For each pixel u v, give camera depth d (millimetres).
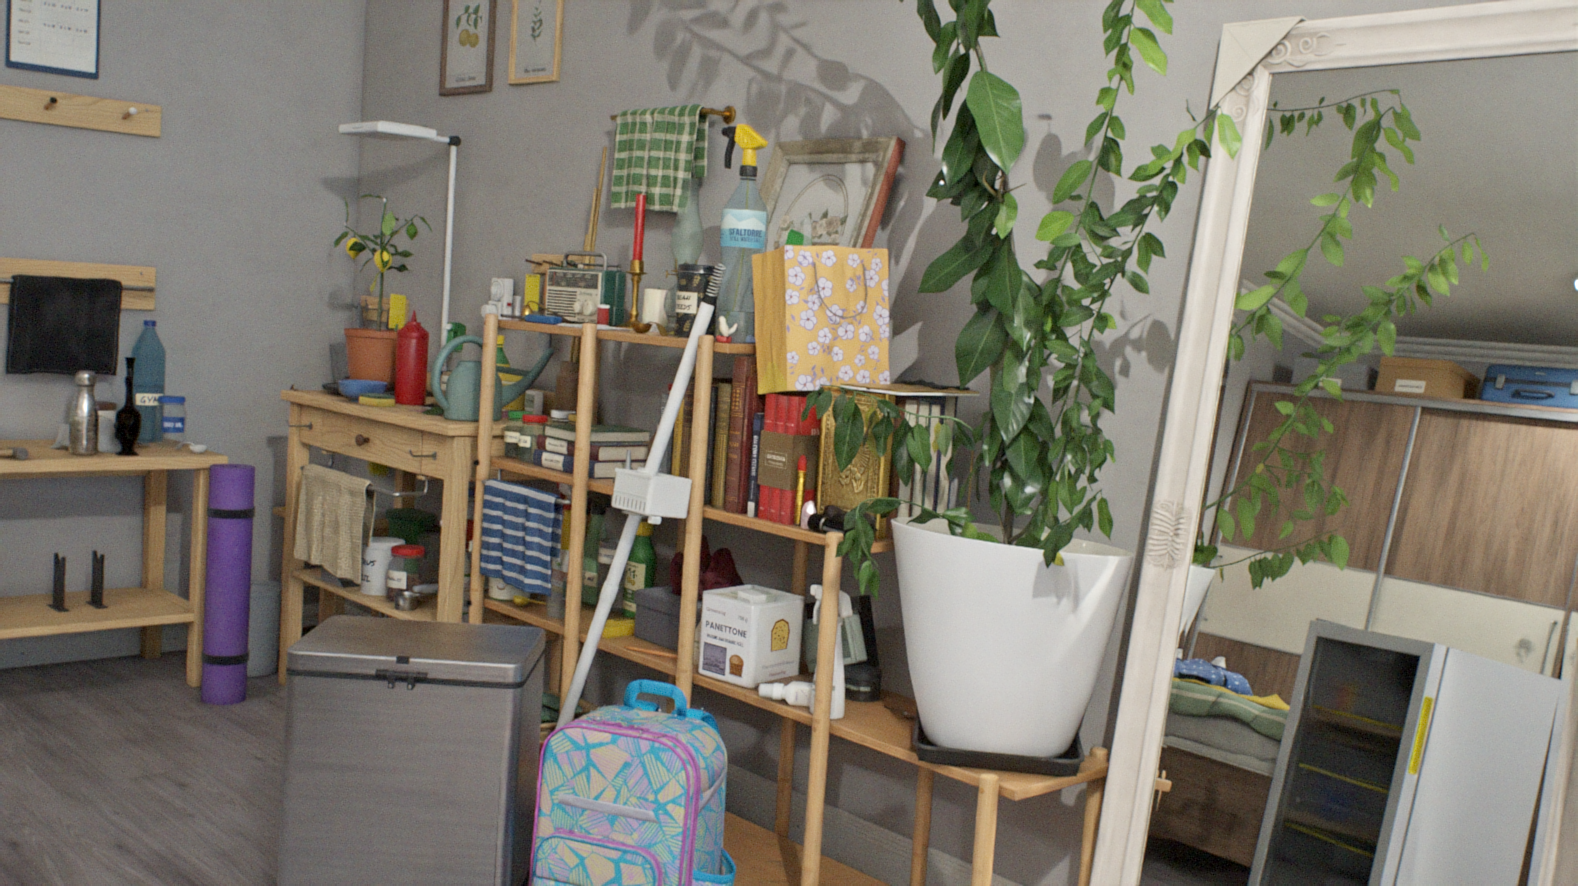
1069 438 2262
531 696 2758
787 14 3238
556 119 3875
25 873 2778
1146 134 2583
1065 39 2706
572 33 3821
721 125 3400
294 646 2647
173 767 3411
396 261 4489
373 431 3769
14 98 3975
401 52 4459
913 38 2973
